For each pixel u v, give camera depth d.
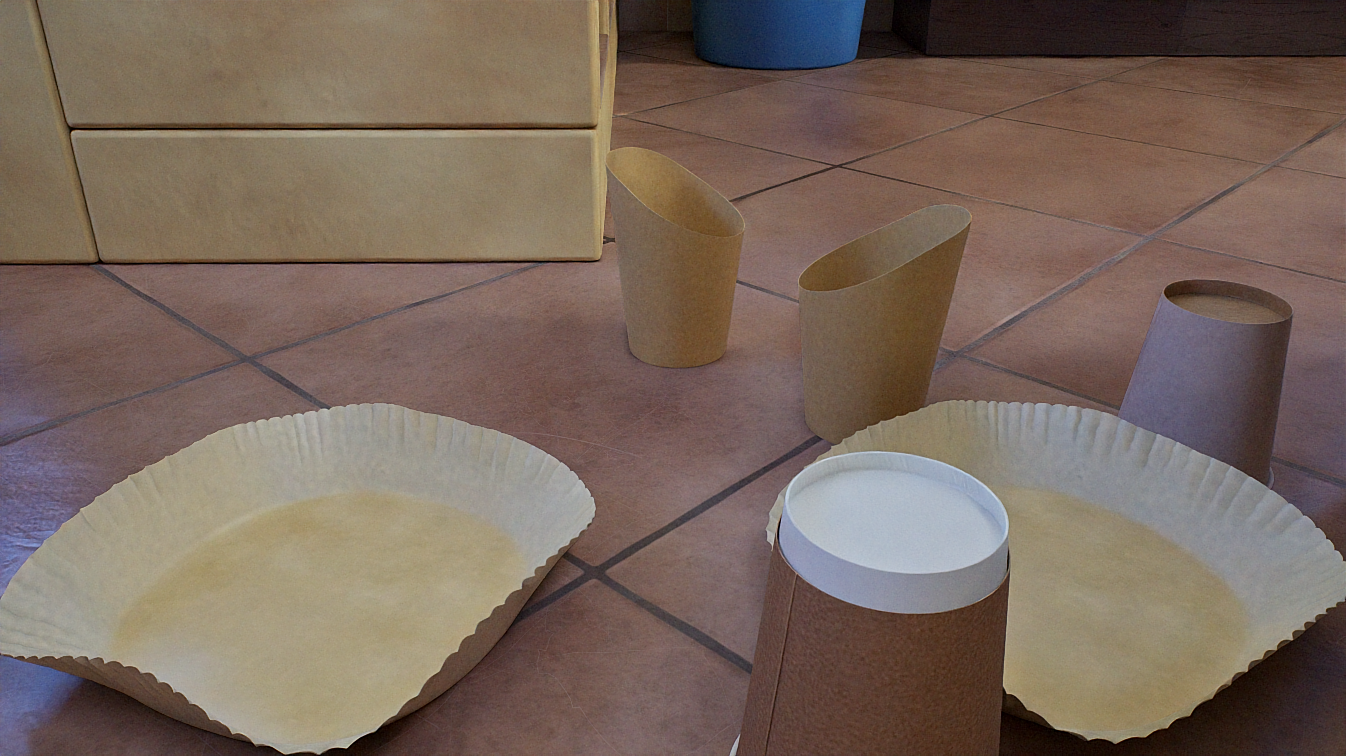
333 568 0.459
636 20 1.792
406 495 0.509
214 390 0.608
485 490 0.491
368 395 0.604
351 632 0.422
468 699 0.390
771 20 1.454
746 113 1.249
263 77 0.730
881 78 1.444
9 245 0.777
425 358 0.648
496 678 0.400
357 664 0.405
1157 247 0.837
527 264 0.794
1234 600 0.444
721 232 0.658
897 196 0.955
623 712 0.384
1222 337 0.484
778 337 0.679
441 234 0.783
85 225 0.773
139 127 0.744
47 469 0.531
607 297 0.737
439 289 0.749
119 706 0.385
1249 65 1.549
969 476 0.319
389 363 0.641
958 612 0.282
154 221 0.772
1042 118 1.236
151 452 0.546
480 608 0.435
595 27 0.725
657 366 0.640
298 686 0.394
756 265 0.796
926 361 0.536
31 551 0.469
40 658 0.357
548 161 0.762
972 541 0.301
